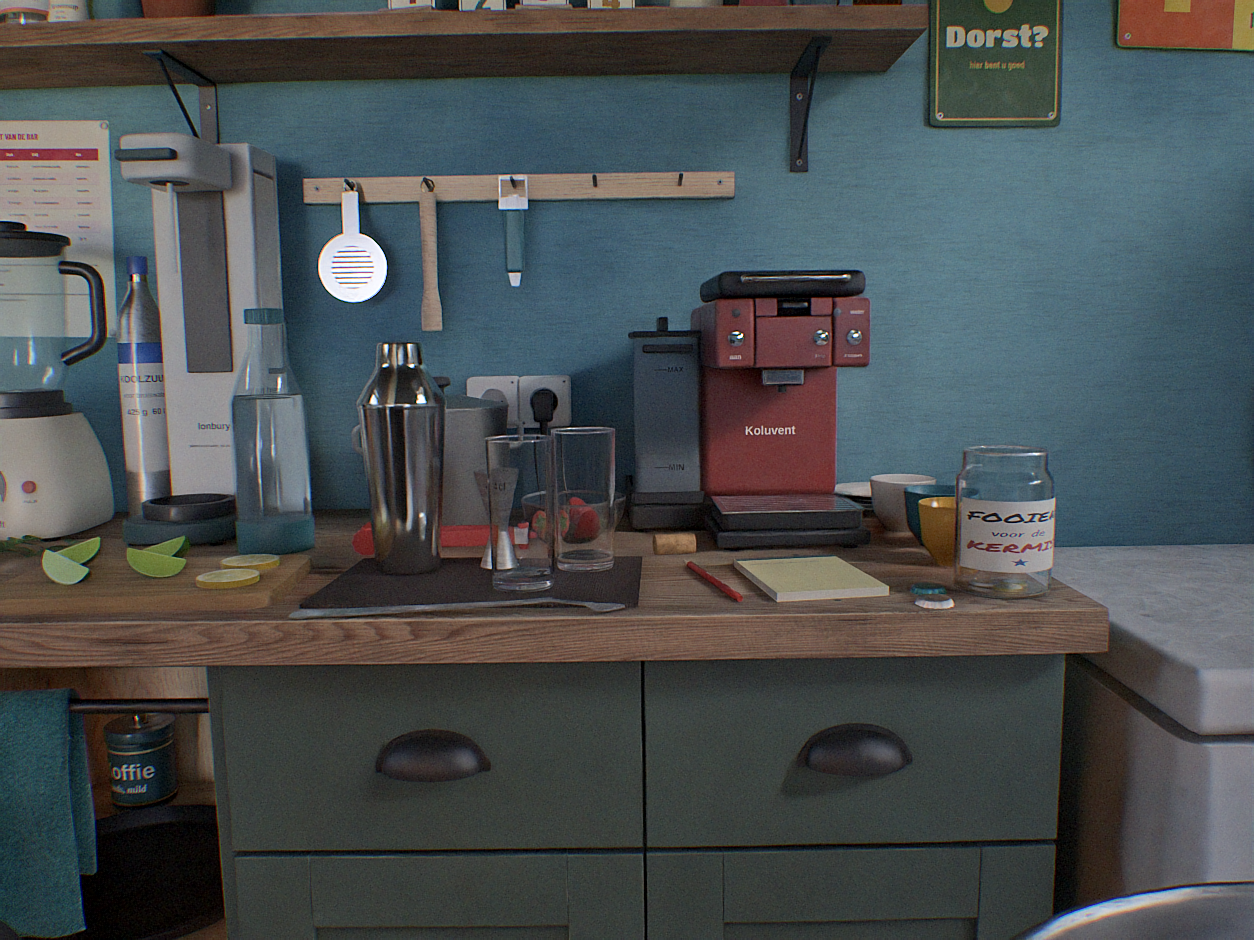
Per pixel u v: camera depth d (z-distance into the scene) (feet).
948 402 4.746
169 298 4.253
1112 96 4.576
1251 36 4.525
